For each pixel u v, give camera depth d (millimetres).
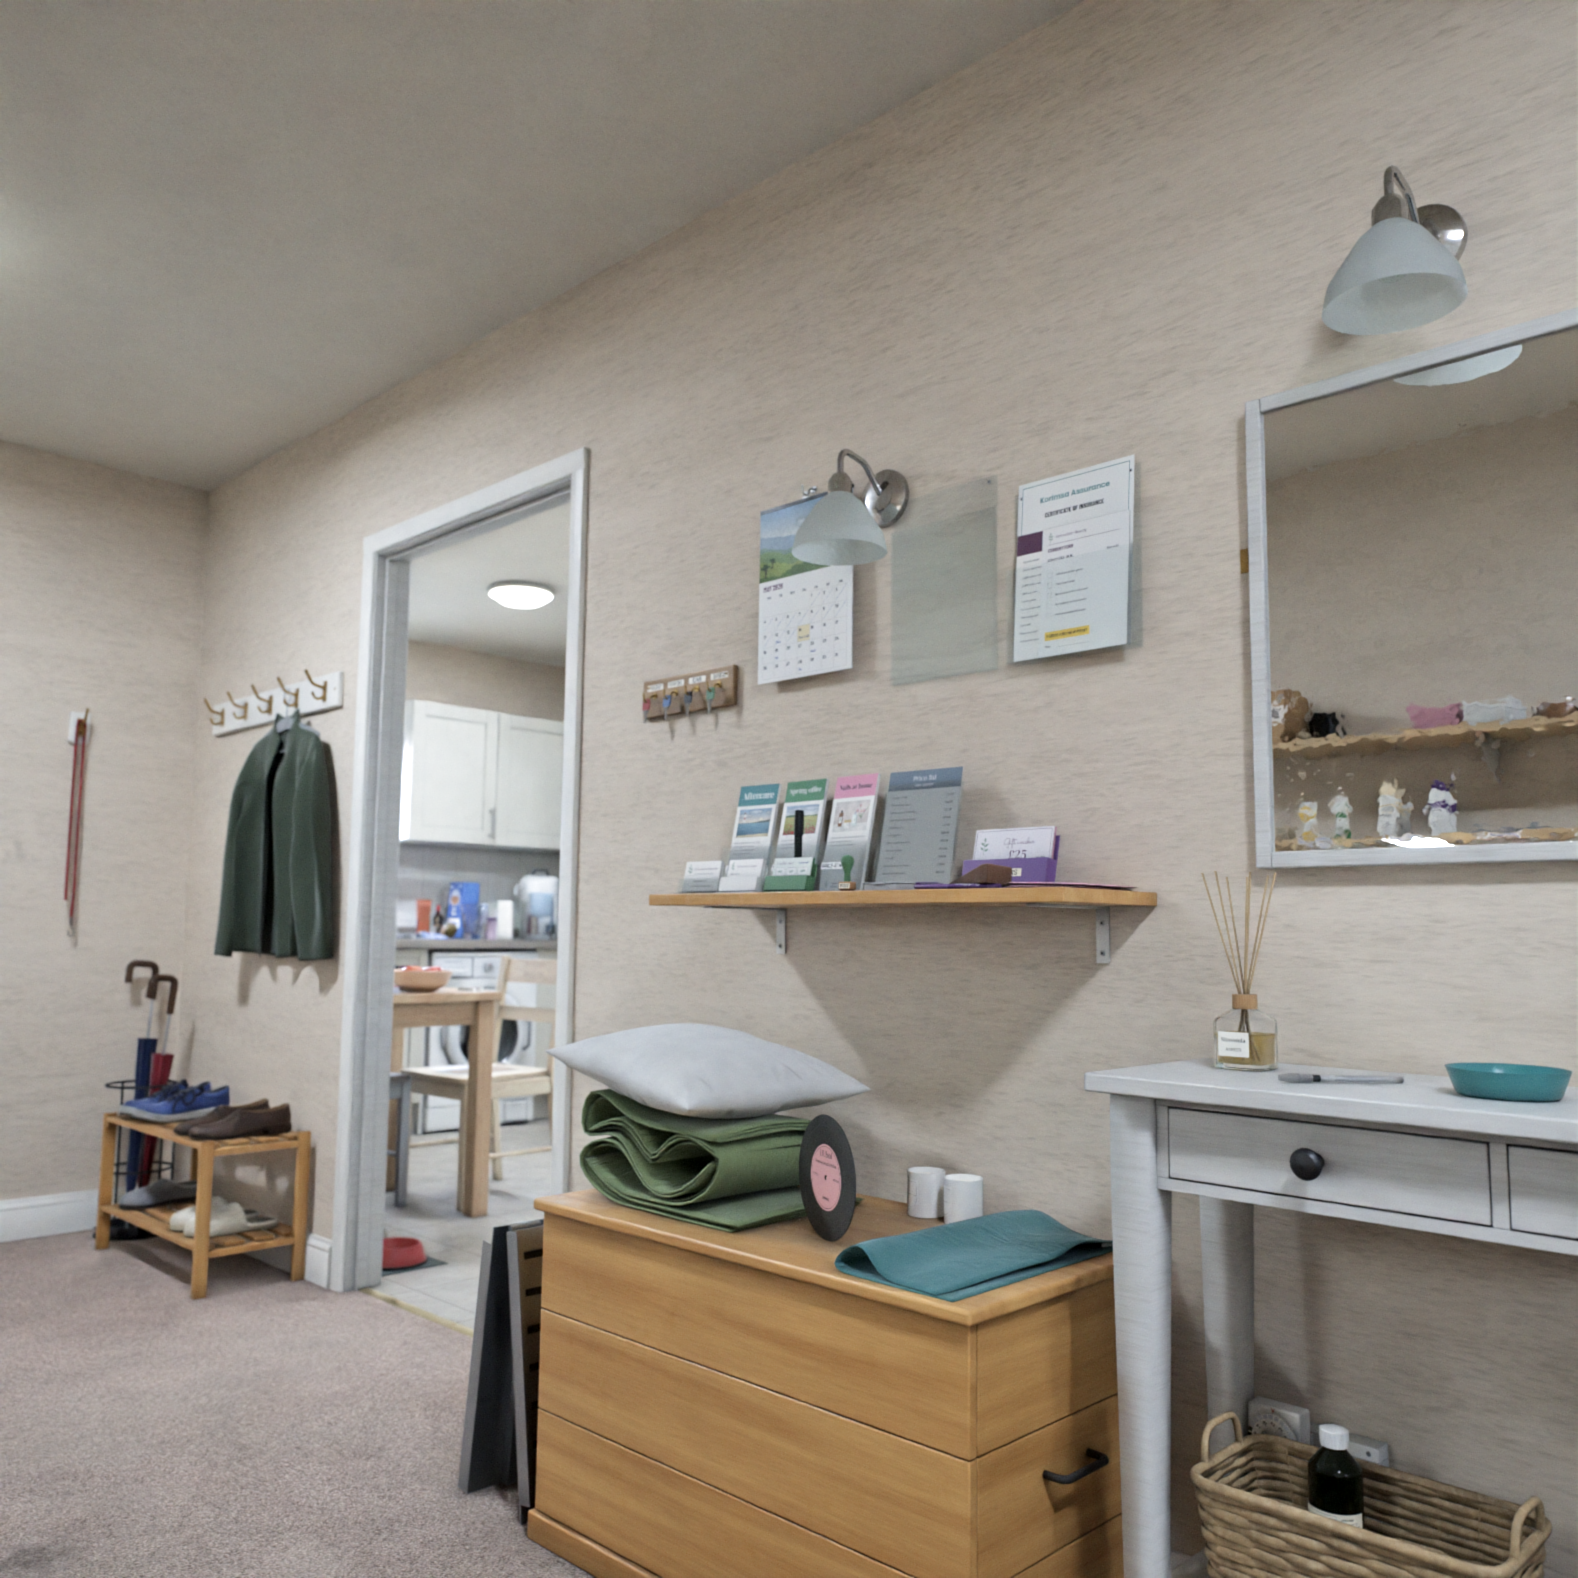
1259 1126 1471
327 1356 2955
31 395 3777
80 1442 2448
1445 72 1717
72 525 4265
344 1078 3544
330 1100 3618
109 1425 2533
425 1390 2746
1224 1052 1650
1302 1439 1637
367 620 3666
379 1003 3601
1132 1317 1548
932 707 2236
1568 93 1611
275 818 3825
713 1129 1997
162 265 3023
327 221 2826
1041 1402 1630
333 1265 3503
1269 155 1882
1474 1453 1563
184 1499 2211
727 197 2715
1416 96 1741
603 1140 2116
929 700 2241
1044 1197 2004
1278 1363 1734
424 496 3521
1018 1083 2054
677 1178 2073
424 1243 4026
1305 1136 1434
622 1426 1955
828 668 2381
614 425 2943
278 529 4160
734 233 2703
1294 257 1843
